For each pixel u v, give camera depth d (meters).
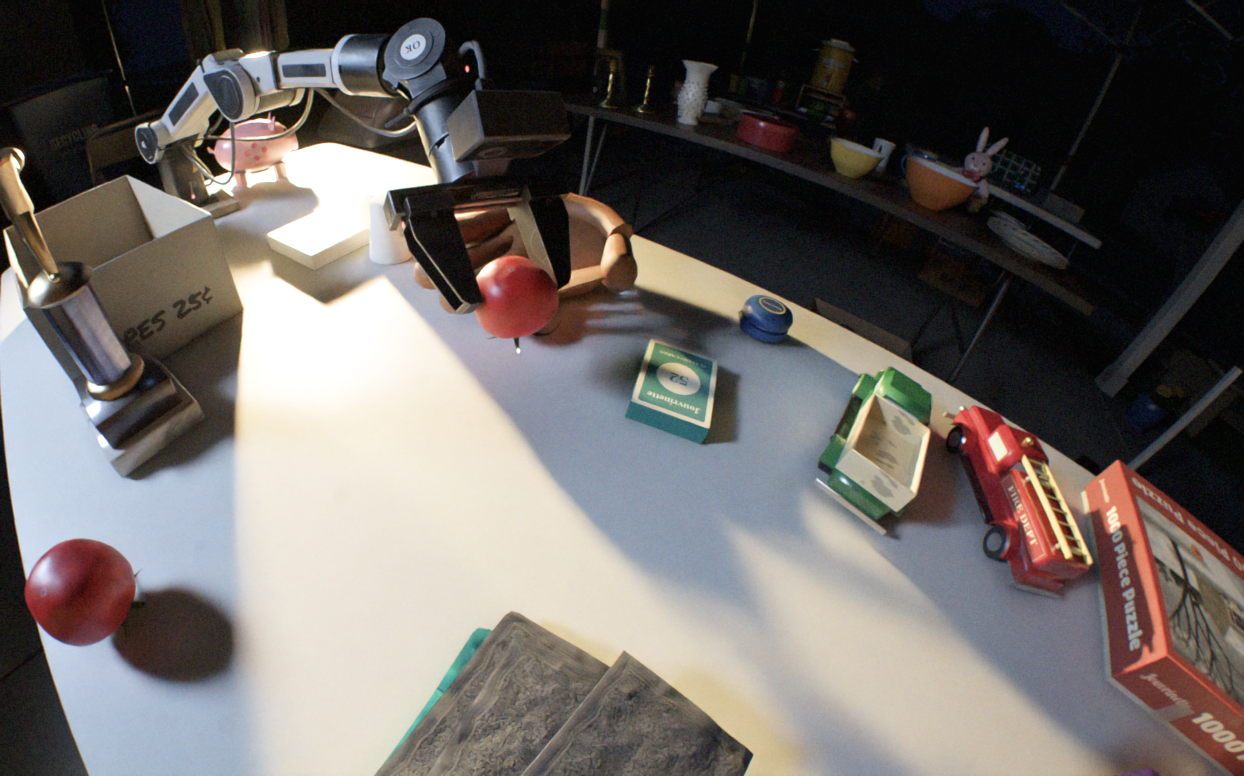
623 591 0.248
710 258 2.131
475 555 0.267
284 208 0.670
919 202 0.933
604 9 1.584
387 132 0.459
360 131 1.331
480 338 0.421
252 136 0.706
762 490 0.296
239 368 0.389
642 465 0.316
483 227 0.506
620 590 0.248
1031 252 0.714
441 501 0.295
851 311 1.835
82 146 1.864
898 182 1.062
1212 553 0.135
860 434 0.290
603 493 0.299
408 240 0.317
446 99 0.306
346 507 0.290
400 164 0.824
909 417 0.276
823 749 0.170
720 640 0.222
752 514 0.282
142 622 0.221
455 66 0.320
